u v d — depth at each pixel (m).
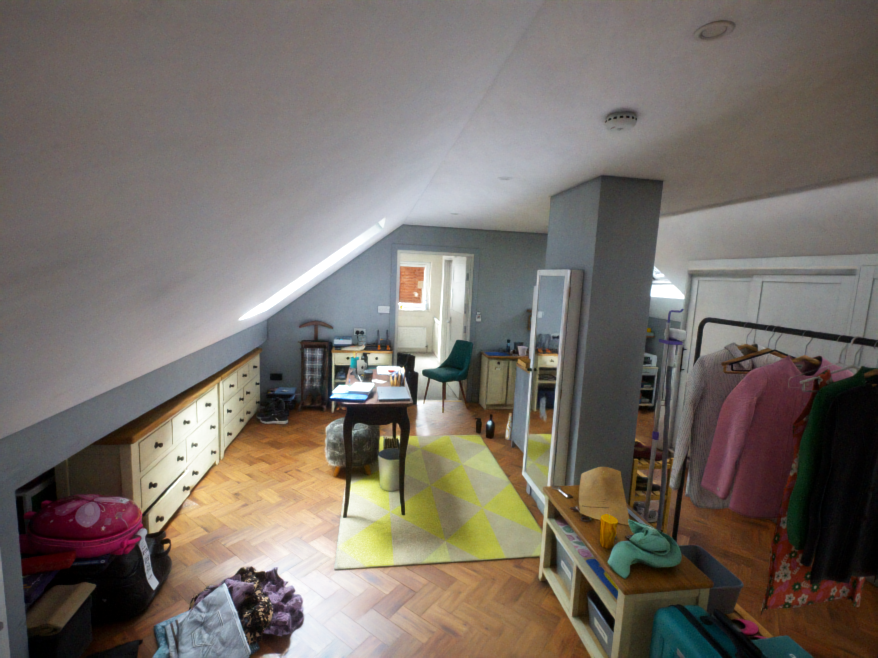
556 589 2.237
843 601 2.381
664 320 5.673
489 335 5.746
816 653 2.030
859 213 2.388
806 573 1.552
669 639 1.489
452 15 0.708
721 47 1.096
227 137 0.599
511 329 5.783
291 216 1.260
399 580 2.384
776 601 1.553
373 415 2.969
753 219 2.997
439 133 1.553
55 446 1.759
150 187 0.589
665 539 1.713
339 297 5.373
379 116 0.942
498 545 2.727
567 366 2.703
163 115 0.467
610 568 1.735
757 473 1.645
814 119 1.525
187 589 2.247
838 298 2.744
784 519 1.533
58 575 1.966
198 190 0.695
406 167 1.760
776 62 1.156
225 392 3.812
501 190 3.016
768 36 1.039
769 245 3.105
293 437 4.331
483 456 4.069
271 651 1.907
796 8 0.931
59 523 1.929
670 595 1.678
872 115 1.468
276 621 1.976
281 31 0.465
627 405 2.683
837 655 2.024
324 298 5.346
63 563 1.844
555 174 2.489
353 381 3.462
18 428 1.528
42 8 0.286
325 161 0.987
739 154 1.961
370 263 5.376
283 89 0.578
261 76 0.518
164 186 0.611
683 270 4.259
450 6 0.673
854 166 2.064
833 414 1.327
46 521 1.928
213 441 3.548
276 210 1.098
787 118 1.527
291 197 1.078
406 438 2.998
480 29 0.852
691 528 3.030
